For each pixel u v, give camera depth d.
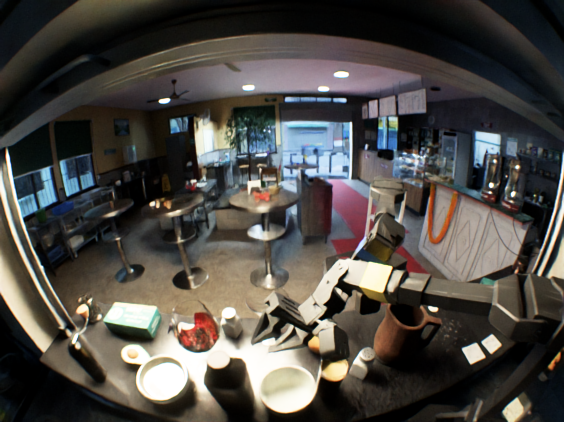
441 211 2.214
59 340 0.432
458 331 0.468
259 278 2.431
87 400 0.353
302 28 0.226
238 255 2.994
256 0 0.196
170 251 3.123
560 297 0.071
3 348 0.304
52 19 0.084
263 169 4.846
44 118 0.253
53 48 0.137
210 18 0.216
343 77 4.165
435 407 0.270
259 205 1.889
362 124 6.646
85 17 0.119
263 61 3.181
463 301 0.171
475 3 0.092
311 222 3.061
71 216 3.137
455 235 1.950
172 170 6.628
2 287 0.264
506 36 0.113
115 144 4.602
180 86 4.099
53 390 0.313
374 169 5.873
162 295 2.156
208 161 5.747
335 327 0.273
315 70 3.757
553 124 0.202
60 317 0.487
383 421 0.368
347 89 5.417
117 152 4.725
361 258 0.374
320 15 0.217
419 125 6.184
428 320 0.388
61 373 0.317
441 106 4.811
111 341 0.508
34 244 2.116
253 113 6.509
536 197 1.919
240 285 2.367
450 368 0.361
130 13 0.157
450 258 2.023
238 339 0.586
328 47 0.233
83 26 0.134
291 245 3.201
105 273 2.463
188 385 0.390
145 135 6.117
